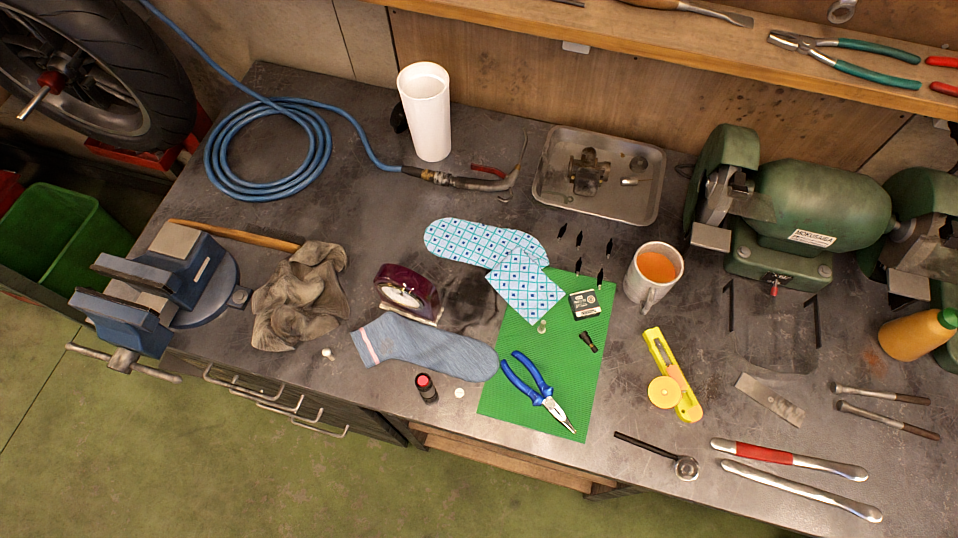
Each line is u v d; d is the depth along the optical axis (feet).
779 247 2.864
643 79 3.009
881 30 2.311
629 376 2.771
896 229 2.659
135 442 5.282
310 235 3.137
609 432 2.646
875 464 2.579
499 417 2.665
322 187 3.288
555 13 2.381
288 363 2.796
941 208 2.363
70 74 3.128
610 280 3.014
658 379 2.691
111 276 2.543
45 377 5.567
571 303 2.886
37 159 6.661
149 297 2.704
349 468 5.186
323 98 3.609
